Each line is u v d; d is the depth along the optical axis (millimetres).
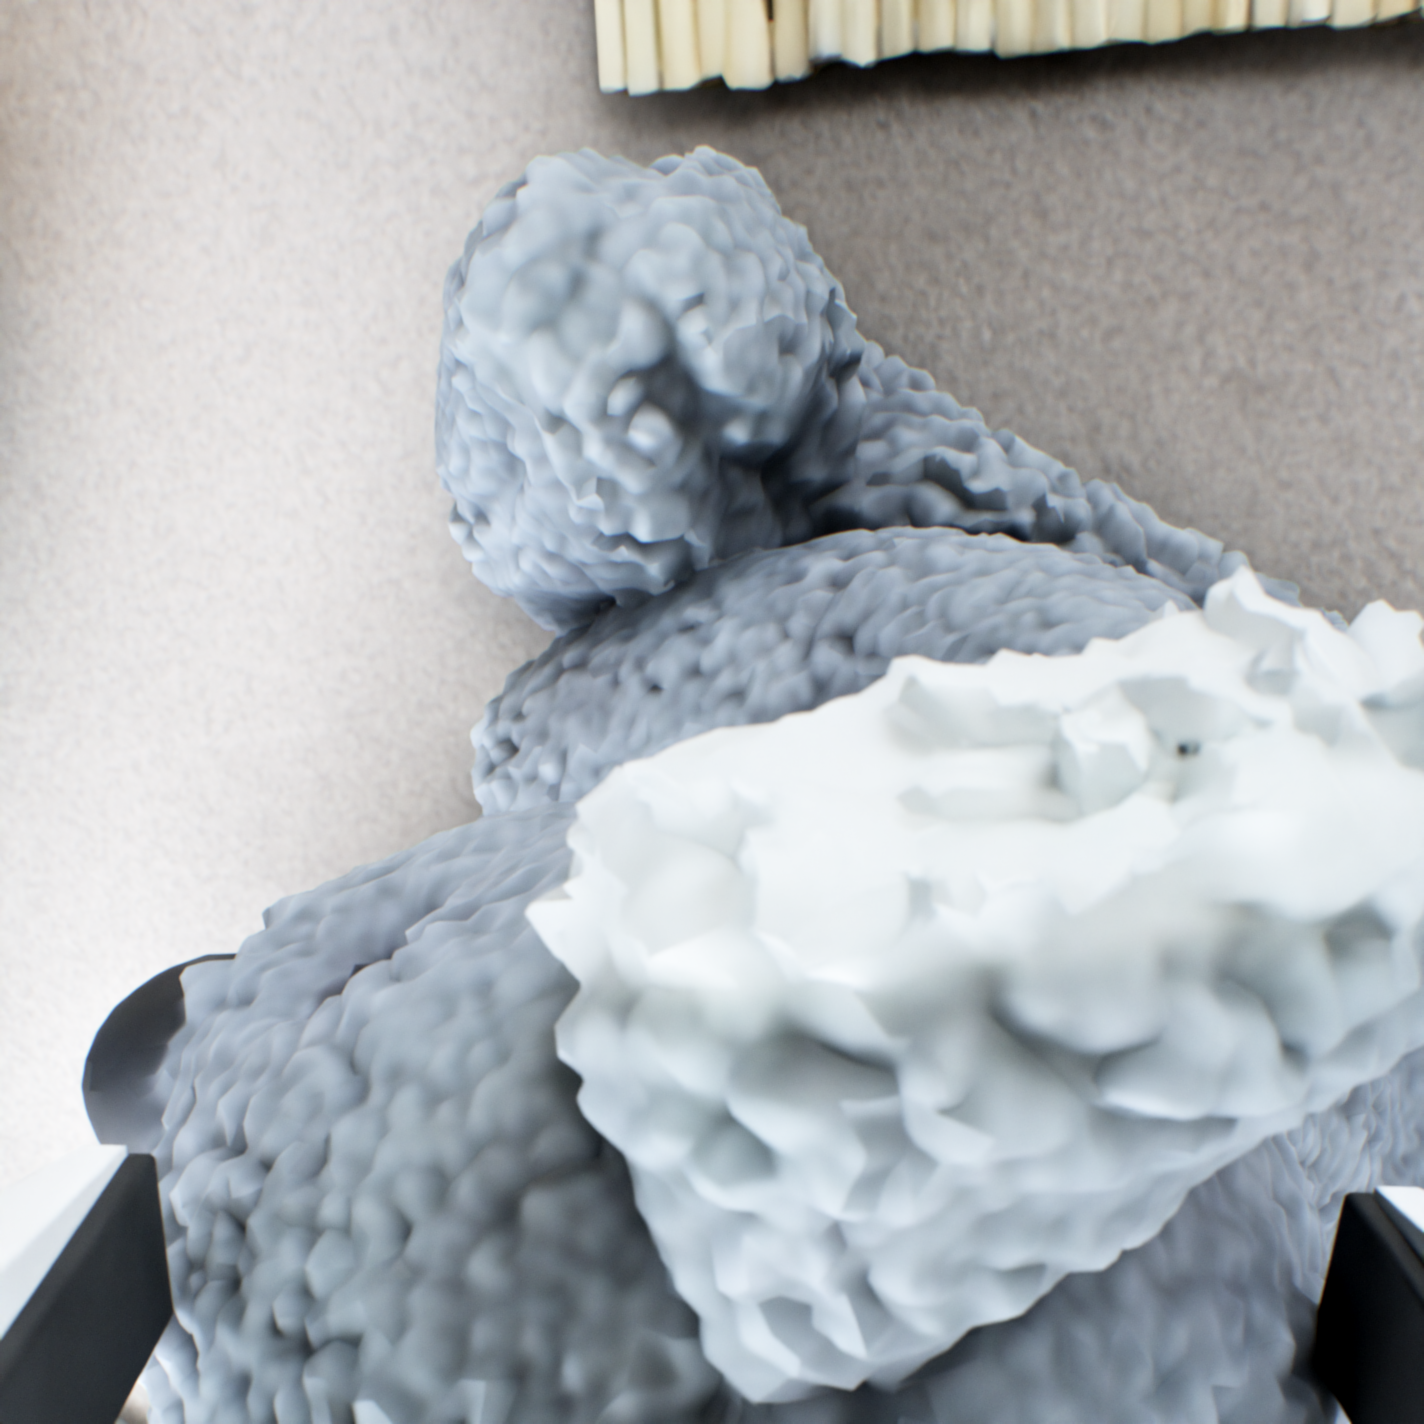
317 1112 115
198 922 288
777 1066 78
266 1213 114
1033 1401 97
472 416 200
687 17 217
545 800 214
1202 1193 110
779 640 196
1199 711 69
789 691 194
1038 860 69
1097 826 71
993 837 70
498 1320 98
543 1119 104
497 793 221
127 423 261
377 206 243
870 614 189
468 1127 106
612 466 190
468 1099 108
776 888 72
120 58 243
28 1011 301
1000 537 193
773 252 187
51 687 279
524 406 188
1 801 288
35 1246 101
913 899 72
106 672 276
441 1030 113
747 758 78
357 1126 112
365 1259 105
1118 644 88
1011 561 183
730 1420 96
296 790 276
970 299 231
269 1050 128
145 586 269
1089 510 216
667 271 179
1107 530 218
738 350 184
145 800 282
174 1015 147
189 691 274
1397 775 72
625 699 208
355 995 121
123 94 244
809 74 218
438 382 216
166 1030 146
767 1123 78
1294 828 69
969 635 178
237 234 248
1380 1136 185
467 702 265
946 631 180
